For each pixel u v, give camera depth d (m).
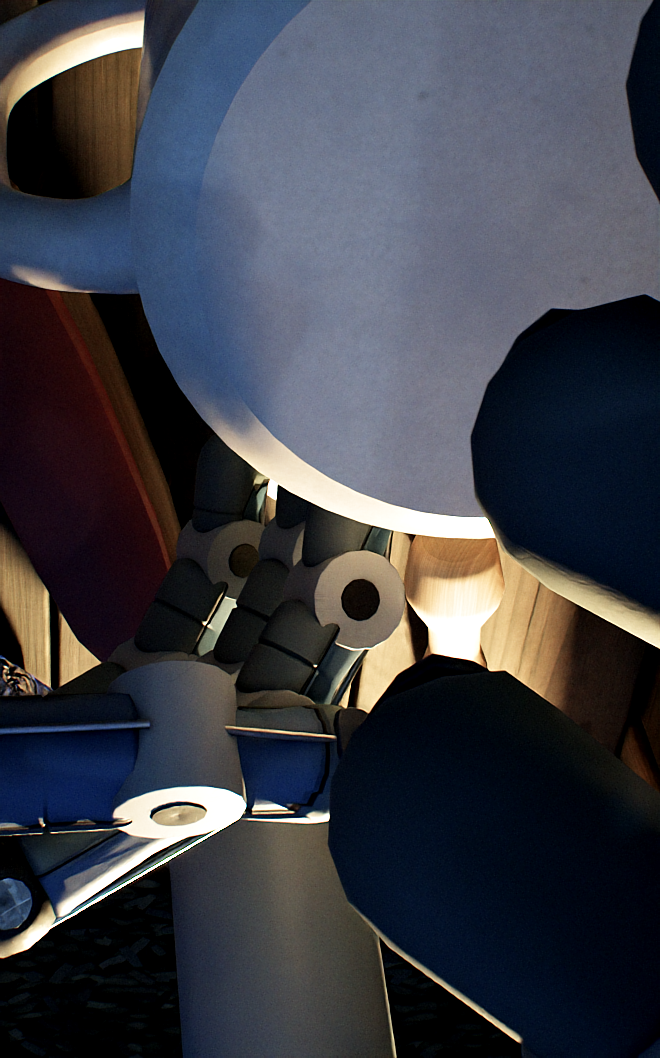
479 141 0.255
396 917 0.109
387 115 0.251
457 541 0.559
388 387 0.284
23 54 0.413
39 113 0.474
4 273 0.315
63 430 0.468
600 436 0.102
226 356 0.277
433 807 0.106
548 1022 0.107
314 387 0.283
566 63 0.248
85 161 0.484
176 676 0.307
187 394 0.290
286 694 0.344
